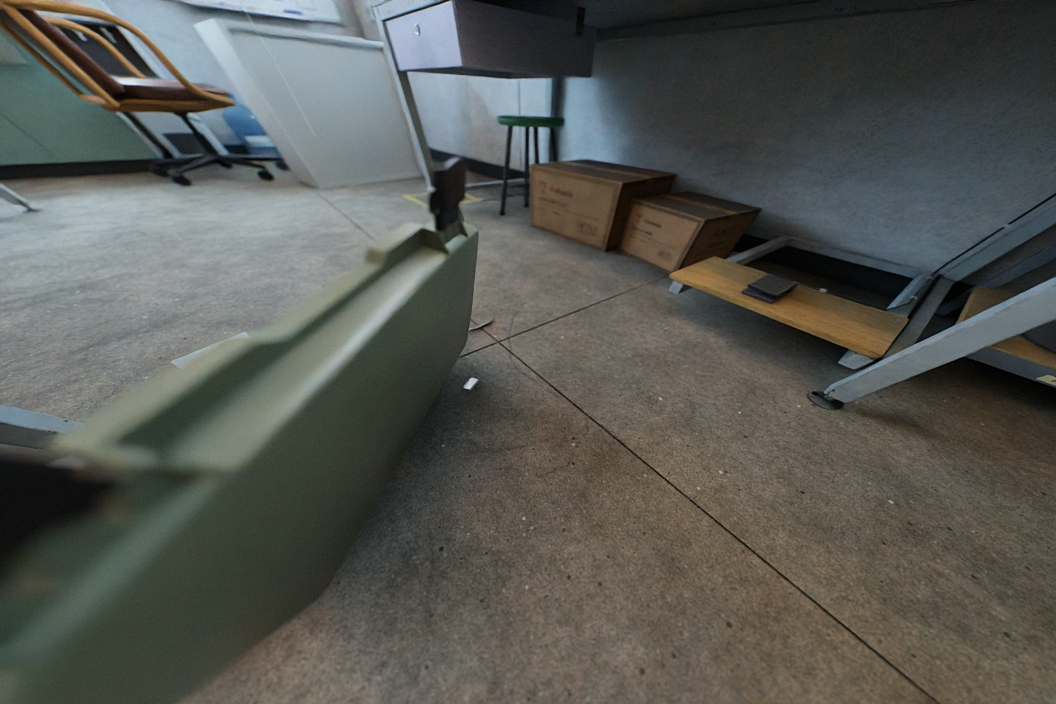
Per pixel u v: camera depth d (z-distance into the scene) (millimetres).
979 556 386
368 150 1799
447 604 332
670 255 958
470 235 299
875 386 489
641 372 631
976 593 355
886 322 568
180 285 845
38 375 571
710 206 918
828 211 918
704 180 1124
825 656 310
